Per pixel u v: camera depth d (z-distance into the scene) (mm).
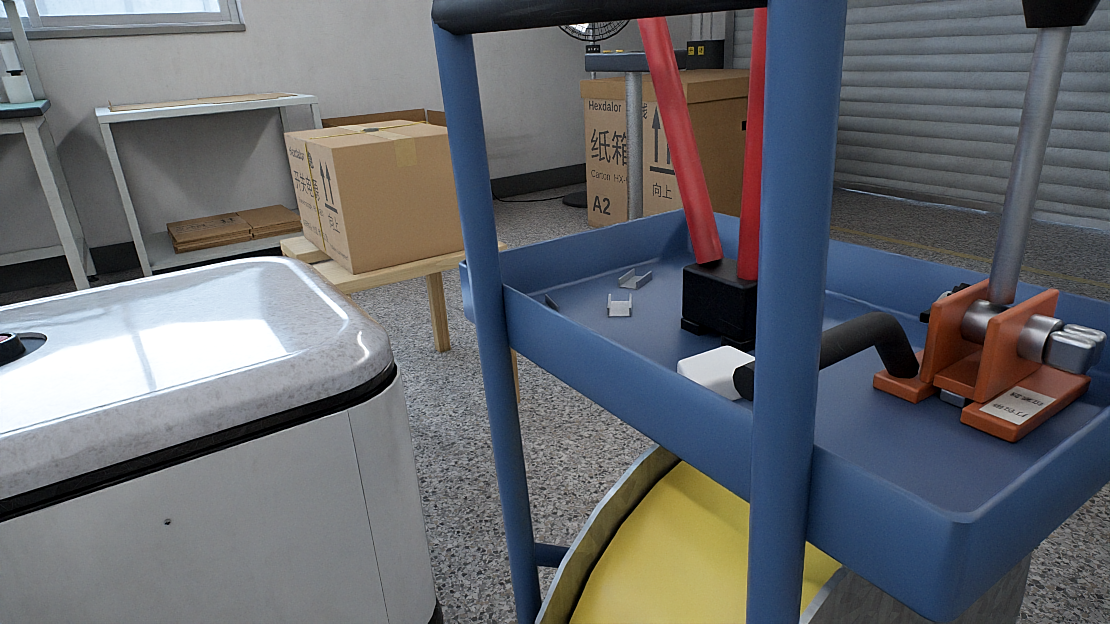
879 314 366
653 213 3064
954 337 389
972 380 378
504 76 4041
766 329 252
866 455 344
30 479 619
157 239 3091
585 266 613
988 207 3319
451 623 1139
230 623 765
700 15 4637
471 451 1619
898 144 3650
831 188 231
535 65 4136
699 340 484
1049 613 1091
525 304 457
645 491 581
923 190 3598
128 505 668
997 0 3101
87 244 3052
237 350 777
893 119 3652
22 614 643
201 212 3339
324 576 817
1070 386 378
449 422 1749
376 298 2658
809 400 258
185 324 843
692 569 513
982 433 357
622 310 542
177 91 3141
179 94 3149
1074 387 377
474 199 446
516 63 4061
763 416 266
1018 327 361
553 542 1309
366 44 3550
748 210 435
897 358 383
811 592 459
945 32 3314
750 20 4246
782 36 211
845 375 424
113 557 674
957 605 245
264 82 3333
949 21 3294
